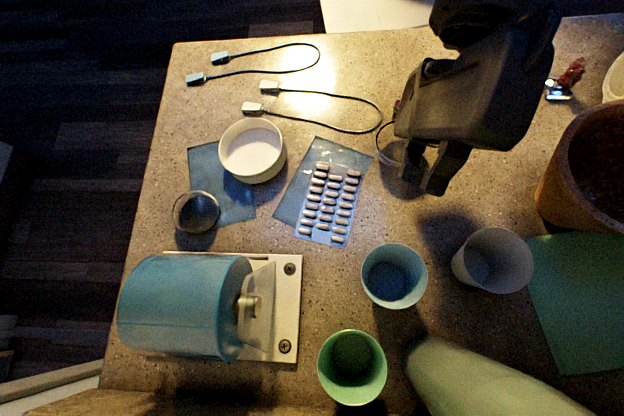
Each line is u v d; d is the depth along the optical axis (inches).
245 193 17.95
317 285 15.93
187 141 19.49
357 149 17.96
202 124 19.75
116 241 57.58
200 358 11.50
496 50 7.35
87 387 18.22
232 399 14.79
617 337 13.68
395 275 15.55
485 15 9.12
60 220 60.32
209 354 11.09
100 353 51.74
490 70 7.35
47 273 57.25
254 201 17.73
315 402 14.34
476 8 9.00
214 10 72.42
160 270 11.74
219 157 17.45
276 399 14.57
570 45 18.35
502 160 16.75
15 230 60.80
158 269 11.79
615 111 12.35
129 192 60.41
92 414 12.30
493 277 14.44
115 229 58.35
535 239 15.29
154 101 66.43
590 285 14.41
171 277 11.44
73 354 52.21
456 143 9.20
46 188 62.94
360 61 19.78
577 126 12.00
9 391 15.65
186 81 20.61
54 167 64.28
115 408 12.99
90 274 56.21
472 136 7.61
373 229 16.46
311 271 16.18
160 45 71.10
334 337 12.71
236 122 18.00
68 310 54.64
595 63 17.81
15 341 54.07
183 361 15.57
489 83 7.27
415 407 13.82
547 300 14.42
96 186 61.71
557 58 18.20
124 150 63.53
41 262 58.07
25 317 55.18
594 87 17.39
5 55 75.86
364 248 16.21
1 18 80.10
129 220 58.58
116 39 73.28
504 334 14.27
